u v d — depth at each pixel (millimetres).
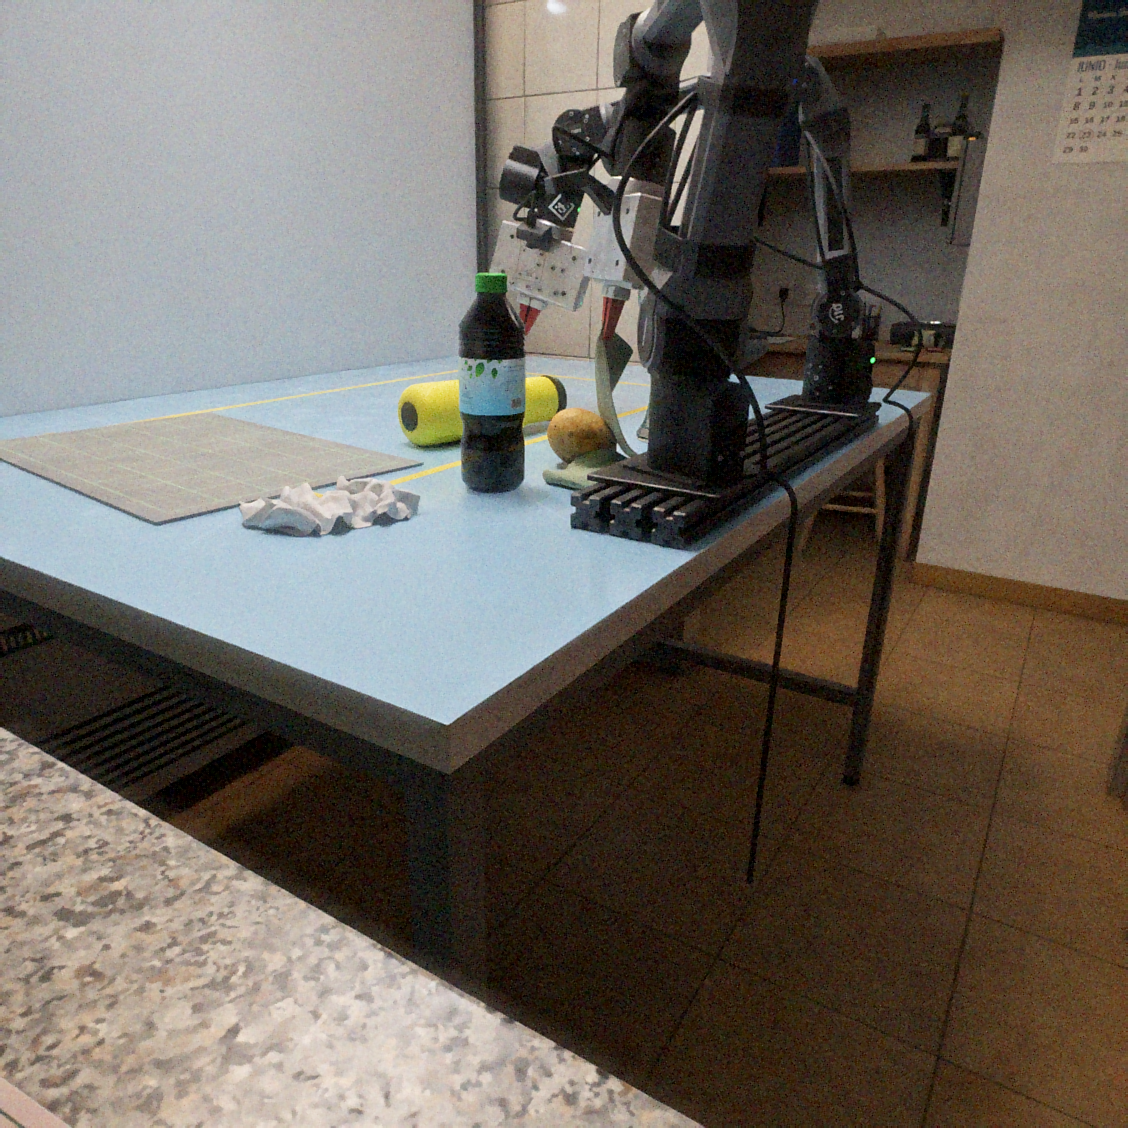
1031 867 1548
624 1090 138
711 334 696
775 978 1298
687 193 640
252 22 1342
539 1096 137
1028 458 2636
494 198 2141
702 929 1392
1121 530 2556
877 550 3260
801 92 993
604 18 1862
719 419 696
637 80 798
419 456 959
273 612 535
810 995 1269
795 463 906
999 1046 1189
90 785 214
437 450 990
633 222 789
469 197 1872
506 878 1499
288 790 1733
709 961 1328
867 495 3337
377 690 442
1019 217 2466
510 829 1628
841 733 1983
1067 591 2676
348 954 164
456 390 999
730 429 708
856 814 1691
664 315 683
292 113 1440
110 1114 132
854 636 2502
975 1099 1111
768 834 1628
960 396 2689
